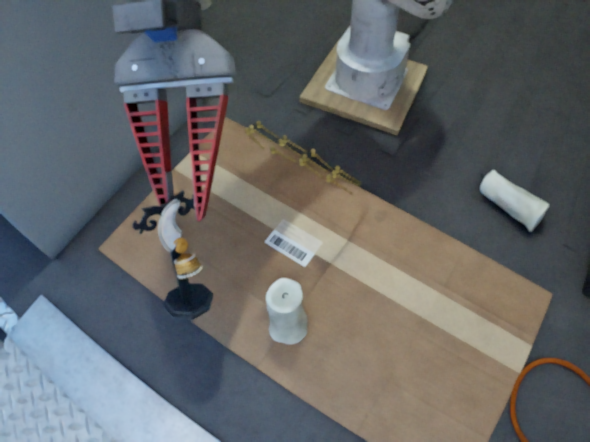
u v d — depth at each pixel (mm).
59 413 580
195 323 646
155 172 456
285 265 692
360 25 736
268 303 545
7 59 471
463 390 587
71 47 546
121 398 586
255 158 799
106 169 722
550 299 650
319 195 757
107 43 597
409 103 846
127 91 423
